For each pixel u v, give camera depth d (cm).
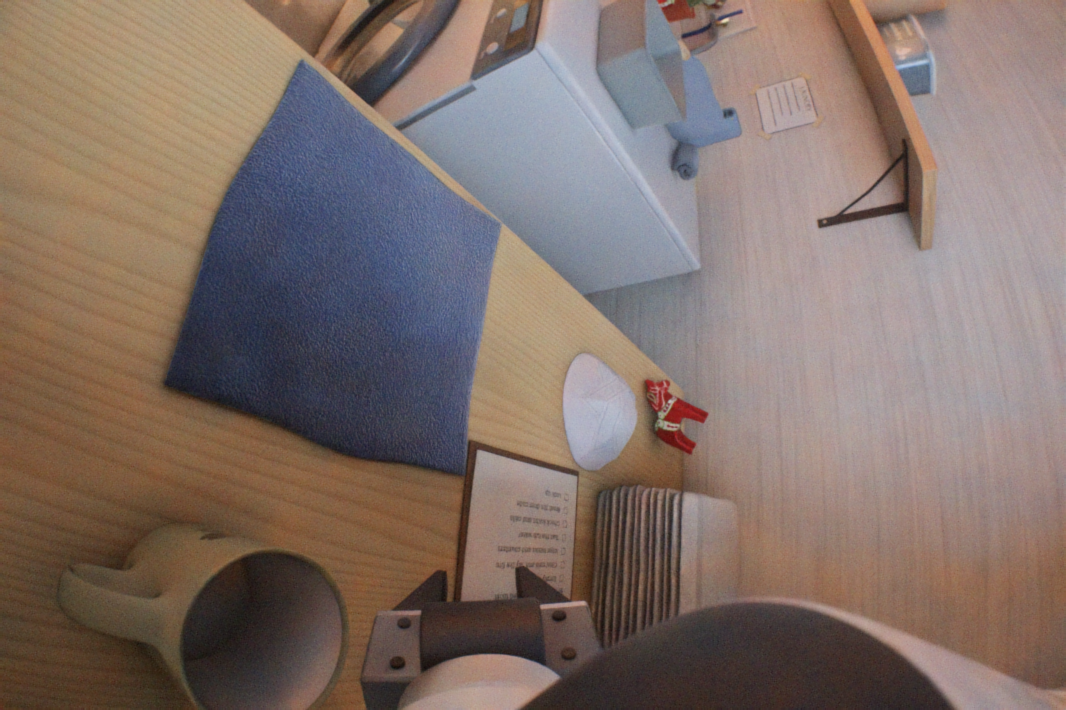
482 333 58.3
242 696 23.2
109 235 26.8
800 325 106.8
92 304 25.7
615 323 134.6
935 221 96.0
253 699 23.1
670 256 113.1
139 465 27.1
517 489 59.0
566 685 6.2
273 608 29.4
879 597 78.6
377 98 95.7
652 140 100.5
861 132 113.4
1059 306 74.9
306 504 37.1
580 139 83.9
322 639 26.0
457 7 93.5
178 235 31.0
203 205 32.8
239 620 30.4
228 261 33.7
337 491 39.7
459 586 49.0
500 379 59.9
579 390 71.2
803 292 109.0
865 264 102.7
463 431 52.7
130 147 28.1
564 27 73.0
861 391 94.5
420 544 46.1
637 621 65.2
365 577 40.4
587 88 76.4
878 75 93.0
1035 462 70.1
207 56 33.0
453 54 81.9
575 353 75.6
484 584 51.9
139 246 28.6
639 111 86.0
